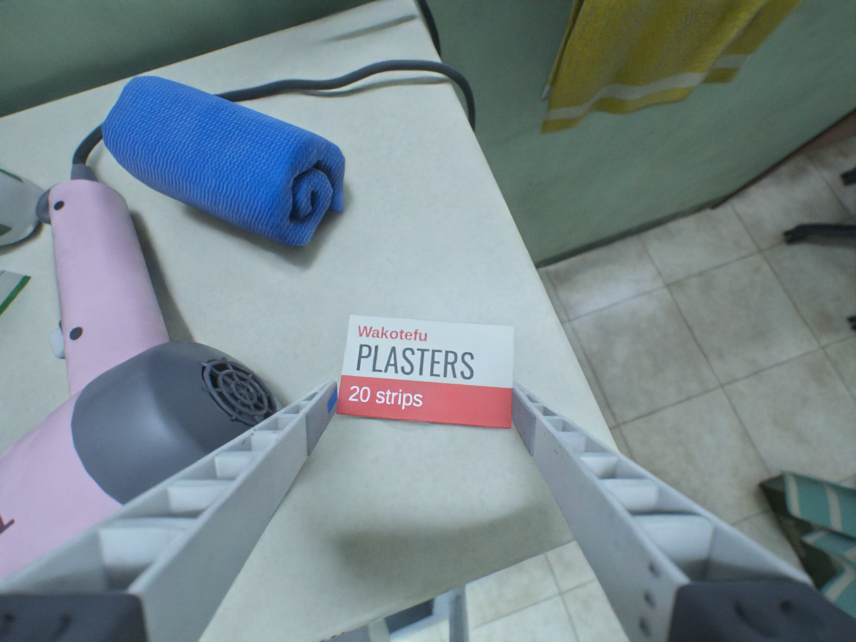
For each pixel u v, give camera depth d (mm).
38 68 225
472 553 157
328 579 156
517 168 545
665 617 55
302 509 164
